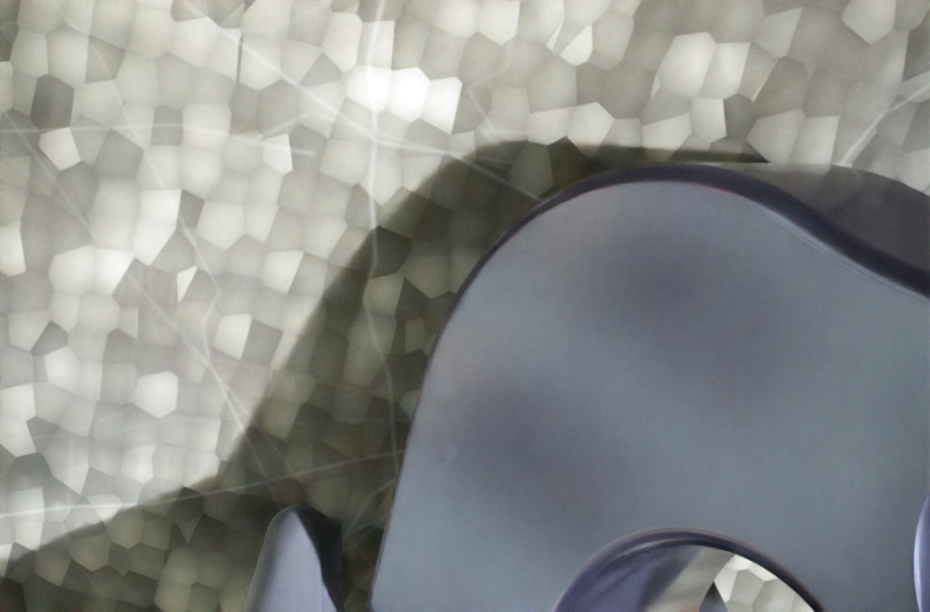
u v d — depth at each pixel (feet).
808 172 0.284
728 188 0.271
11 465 0.365
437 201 0.324
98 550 0.377
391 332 0.341
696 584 0.310
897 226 0.271
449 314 0.303
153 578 0.380
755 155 0.315
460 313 0.302
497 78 0.309
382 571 0.313
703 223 0.273
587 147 0.316
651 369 0.279
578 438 0.288
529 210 0.294
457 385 0.302
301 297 0.338
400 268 0.333
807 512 0.264
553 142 0.316
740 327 0.270
